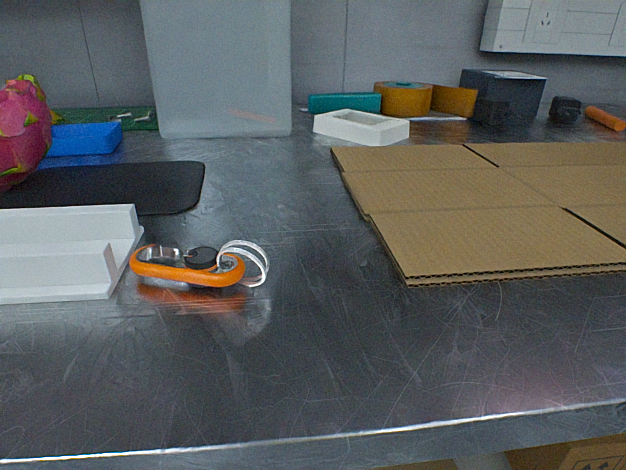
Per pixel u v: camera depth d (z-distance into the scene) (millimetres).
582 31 755
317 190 401
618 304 242
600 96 895
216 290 252
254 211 356
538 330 221
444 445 177
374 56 799
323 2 740
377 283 260
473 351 207
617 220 332
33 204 359
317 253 293
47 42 718
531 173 434
